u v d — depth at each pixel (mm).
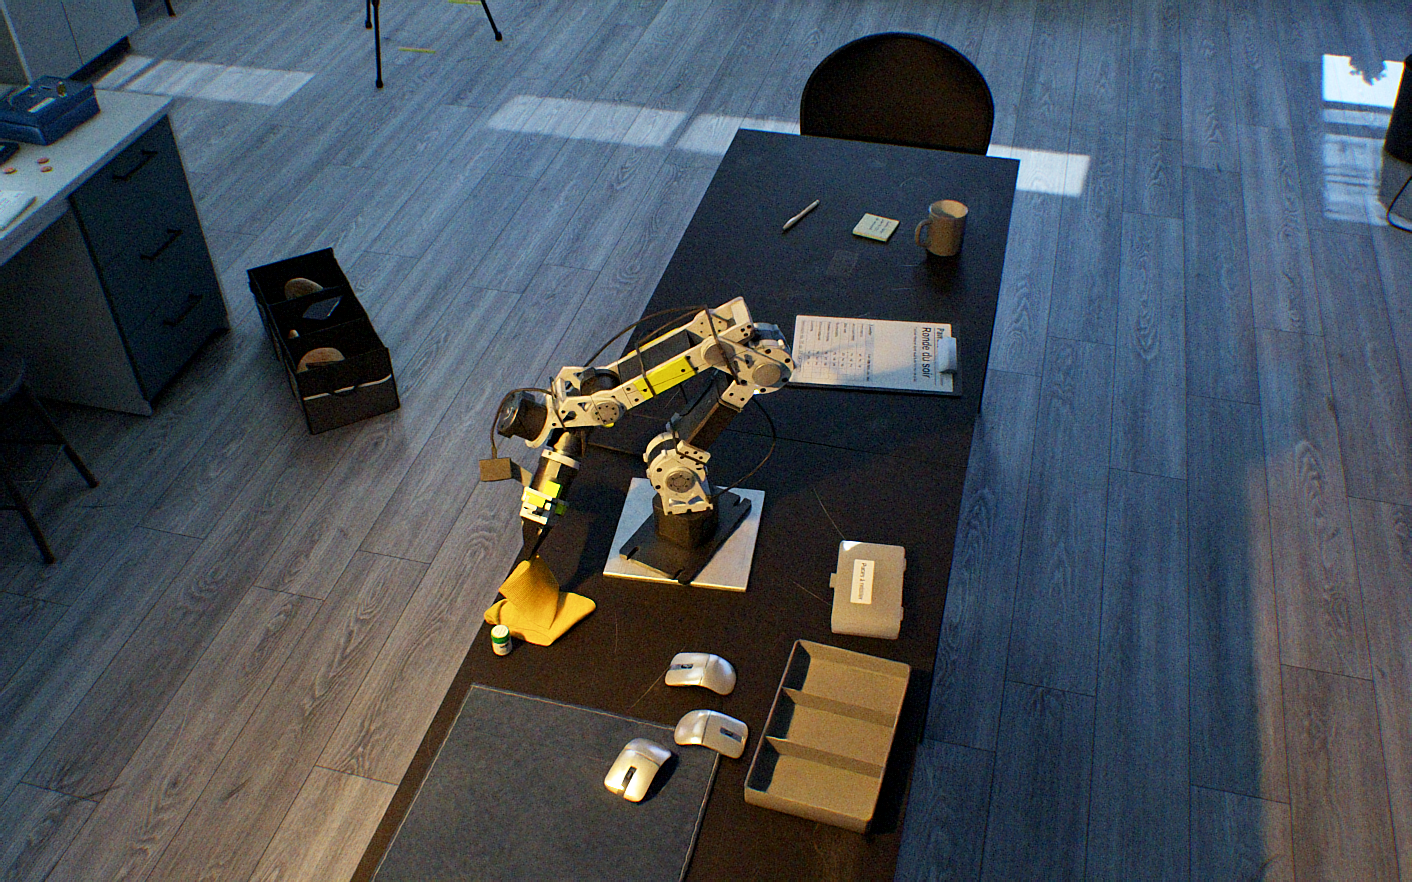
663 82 5022
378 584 3081
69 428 3544
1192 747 2678
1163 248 4074
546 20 5490
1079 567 3065
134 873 2520
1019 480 3294
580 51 5251
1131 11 5431
